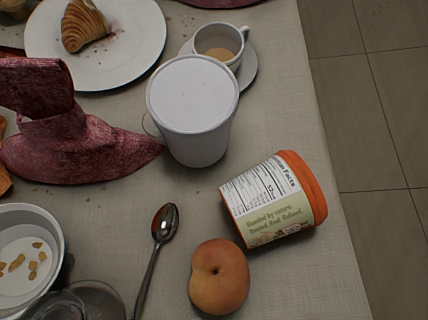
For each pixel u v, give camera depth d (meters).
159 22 0.662
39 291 0.470
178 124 0.439
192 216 0.534
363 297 0.486
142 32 0.666
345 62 1.550
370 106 1.460
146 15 0.675
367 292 1.184
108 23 0.680
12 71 0.351
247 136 0.586
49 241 0.505
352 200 1.306
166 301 0.489
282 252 0.510
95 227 0.533
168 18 0.688
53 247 0.500
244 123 0.596
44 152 0.481
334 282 0.492
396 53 1.558
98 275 0.505
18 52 0.658
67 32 0.631
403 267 1.213
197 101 0.447
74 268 0.511
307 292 0.488
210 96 0.450
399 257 1.225
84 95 0.627
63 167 0.498
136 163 0.549
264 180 0.448
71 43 0.631
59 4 0.687
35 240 0.511
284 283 0.493
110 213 0.540
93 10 0.625
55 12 0.681
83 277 0.505
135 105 0.616
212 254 0.439
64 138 0.451
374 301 1.174
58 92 0.381
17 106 0.413
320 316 0.477
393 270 1.209
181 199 0.545
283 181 0.440
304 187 0.432
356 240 1.249
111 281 0.502
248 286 0.446
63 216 0.541
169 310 0.484
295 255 0.508
